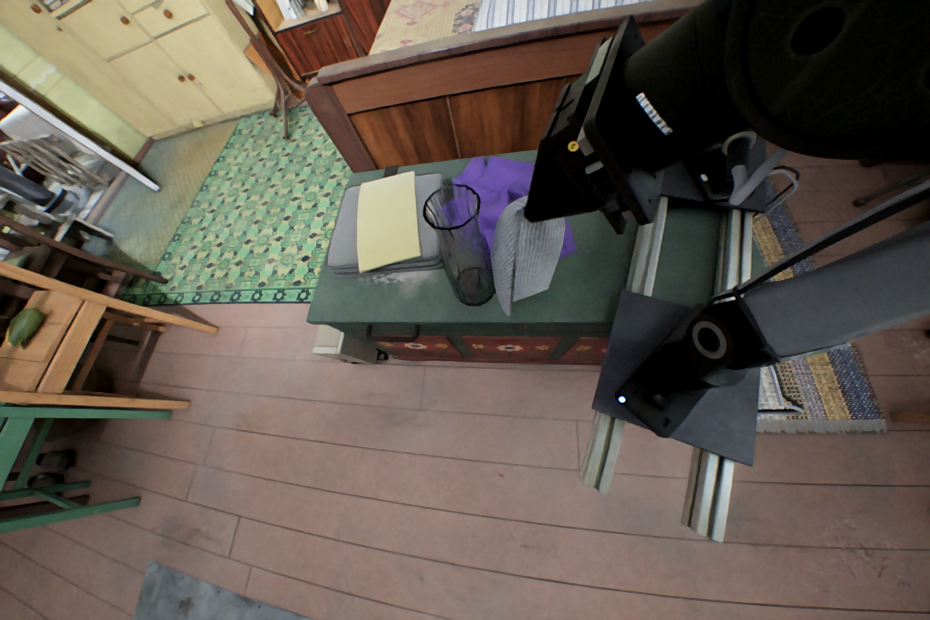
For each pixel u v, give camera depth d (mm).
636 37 133
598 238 450
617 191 137
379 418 908
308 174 1505
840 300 134
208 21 1411
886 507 569
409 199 499
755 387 296
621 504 693
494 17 500
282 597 757
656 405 302
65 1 1282
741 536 616
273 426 972
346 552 774
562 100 150
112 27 1414
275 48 1744
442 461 820
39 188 1868
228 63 1622
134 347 1282
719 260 386
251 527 851
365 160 716
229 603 772
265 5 1380
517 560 692
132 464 1030
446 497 781
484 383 885
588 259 440
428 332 557
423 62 494
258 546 825
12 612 883
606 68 120
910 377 650
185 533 883
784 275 815
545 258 292
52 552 950
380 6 1332
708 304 237
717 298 218
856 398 659
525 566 683
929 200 803
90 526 962
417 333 499
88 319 804
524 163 525
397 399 921
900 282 108
